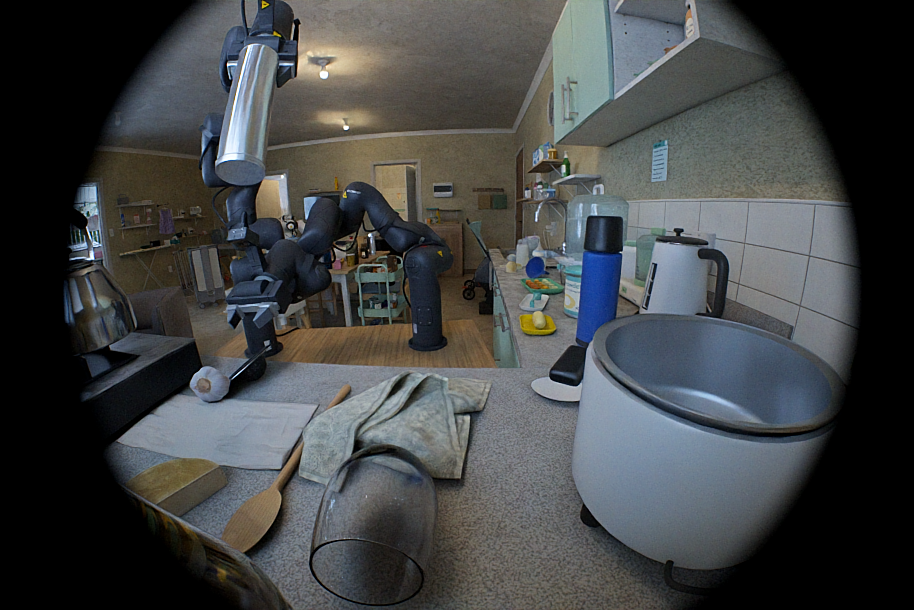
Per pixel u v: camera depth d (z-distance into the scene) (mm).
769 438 134
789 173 493
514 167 5313
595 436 228
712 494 149
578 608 169
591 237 561
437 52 2428
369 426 342
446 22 1953
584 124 1122
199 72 2078
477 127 5031
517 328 729
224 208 5650
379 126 4756
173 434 327
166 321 1532
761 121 545
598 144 1459
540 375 515
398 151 5324
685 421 163
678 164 919
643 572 187
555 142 1496
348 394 463
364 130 4932
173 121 3038
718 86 611
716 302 549
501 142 5214
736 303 676
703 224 818
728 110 649
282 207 10001
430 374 401
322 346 975
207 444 323
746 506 139
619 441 200
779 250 545
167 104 2509
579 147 1932
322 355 911
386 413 366
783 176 511
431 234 1001
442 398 398
